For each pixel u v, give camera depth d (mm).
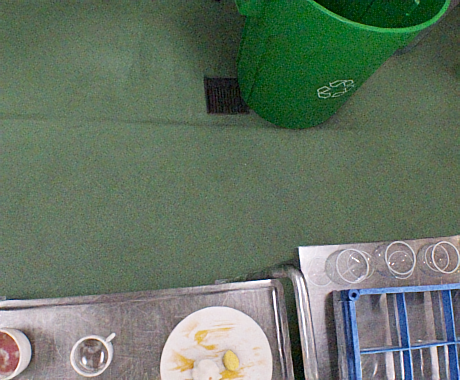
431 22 1129
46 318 690
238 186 1722
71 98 1711
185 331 709
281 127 1835
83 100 1717
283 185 1757
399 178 1859
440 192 1874
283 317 742
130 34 1843
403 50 2014
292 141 1824
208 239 1637
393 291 851
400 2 1457
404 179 1862
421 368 909
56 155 1633
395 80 2012
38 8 1807
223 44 1908
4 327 651
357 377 790
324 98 1535
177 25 1896
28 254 1511
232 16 1961
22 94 1681
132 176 1659
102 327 701
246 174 1743
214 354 711
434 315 927
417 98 2003
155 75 1805
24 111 1662
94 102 1723
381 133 1911
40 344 676
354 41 1155
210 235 1643
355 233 1748
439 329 905
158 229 1616
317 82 1421
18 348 657
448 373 916
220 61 1879
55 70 1735
